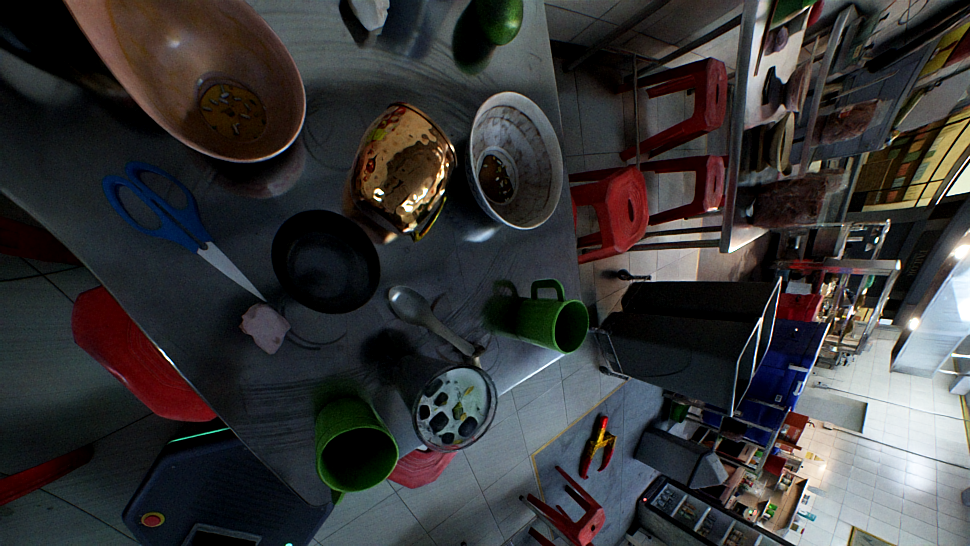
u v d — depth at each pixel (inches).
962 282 103.04
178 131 6.32
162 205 7.41
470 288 15.50
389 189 8.98
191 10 5.96
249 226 9.16
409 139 8.50
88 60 5.98
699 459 96.25
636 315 59.52
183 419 17.63
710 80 39.96
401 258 12.82
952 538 101.20
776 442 90.93
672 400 113.09
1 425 20.69
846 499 128.77
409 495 53.32
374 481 11.89
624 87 48.22
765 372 93.57
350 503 46.27
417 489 54.00
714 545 112.73
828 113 52.78
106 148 6.47
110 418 24.93
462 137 12.40
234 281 9.45
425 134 8.68
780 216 36.36
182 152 7.38
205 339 9.46
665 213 57.29
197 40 6.38
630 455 114.70
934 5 50.61
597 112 48.85
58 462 21.32
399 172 8.78
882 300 114.17
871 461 139.93
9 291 18.97
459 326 15.90
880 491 125.72
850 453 148.20
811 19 26.63
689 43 39.46
